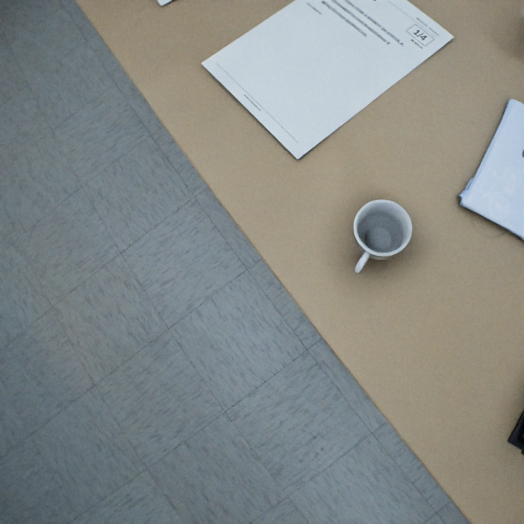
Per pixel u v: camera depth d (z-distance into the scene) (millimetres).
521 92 541
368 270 488
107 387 1198
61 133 1427
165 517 1098
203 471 1130
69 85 1481
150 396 1188
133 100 1444
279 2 594
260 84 554
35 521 1095
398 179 515
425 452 436
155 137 1400
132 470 1134
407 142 527
